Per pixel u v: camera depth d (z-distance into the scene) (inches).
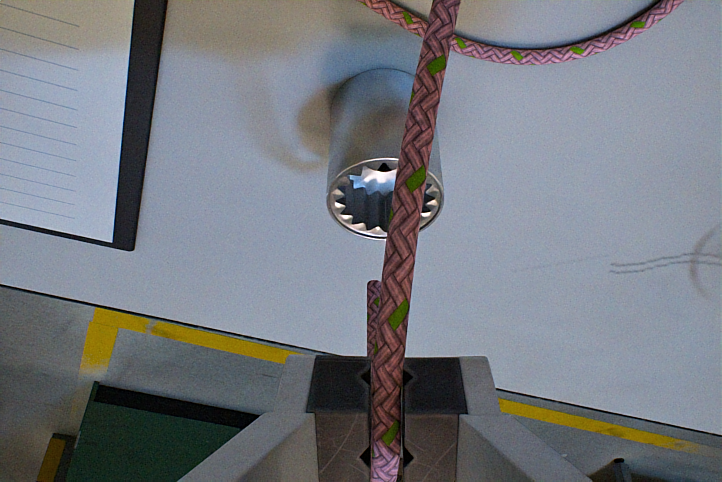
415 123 4.14
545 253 12.25
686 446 88.92
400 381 4.11
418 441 3.88
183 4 8.43
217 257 12.45
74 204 11.09
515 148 10.25
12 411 82.84
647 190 10.94
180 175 10.78
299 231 11.84
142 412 75.45
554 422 83.57
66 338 69.15
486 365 4.18
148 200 11.25
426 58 4.31
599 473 96.88
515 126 9.91
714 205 11.20
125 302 13.64
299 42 8.84
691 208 11.26
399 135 8.22
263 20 8.59
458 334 14.46
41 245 12.22
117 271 12.82
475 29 8.66
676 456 91.68
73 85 9.20
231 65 9.13
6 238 12.08
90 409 73.27
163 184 10.95
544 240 11.96
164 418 76.07
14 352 71.51
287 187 10.97
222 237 11.99
